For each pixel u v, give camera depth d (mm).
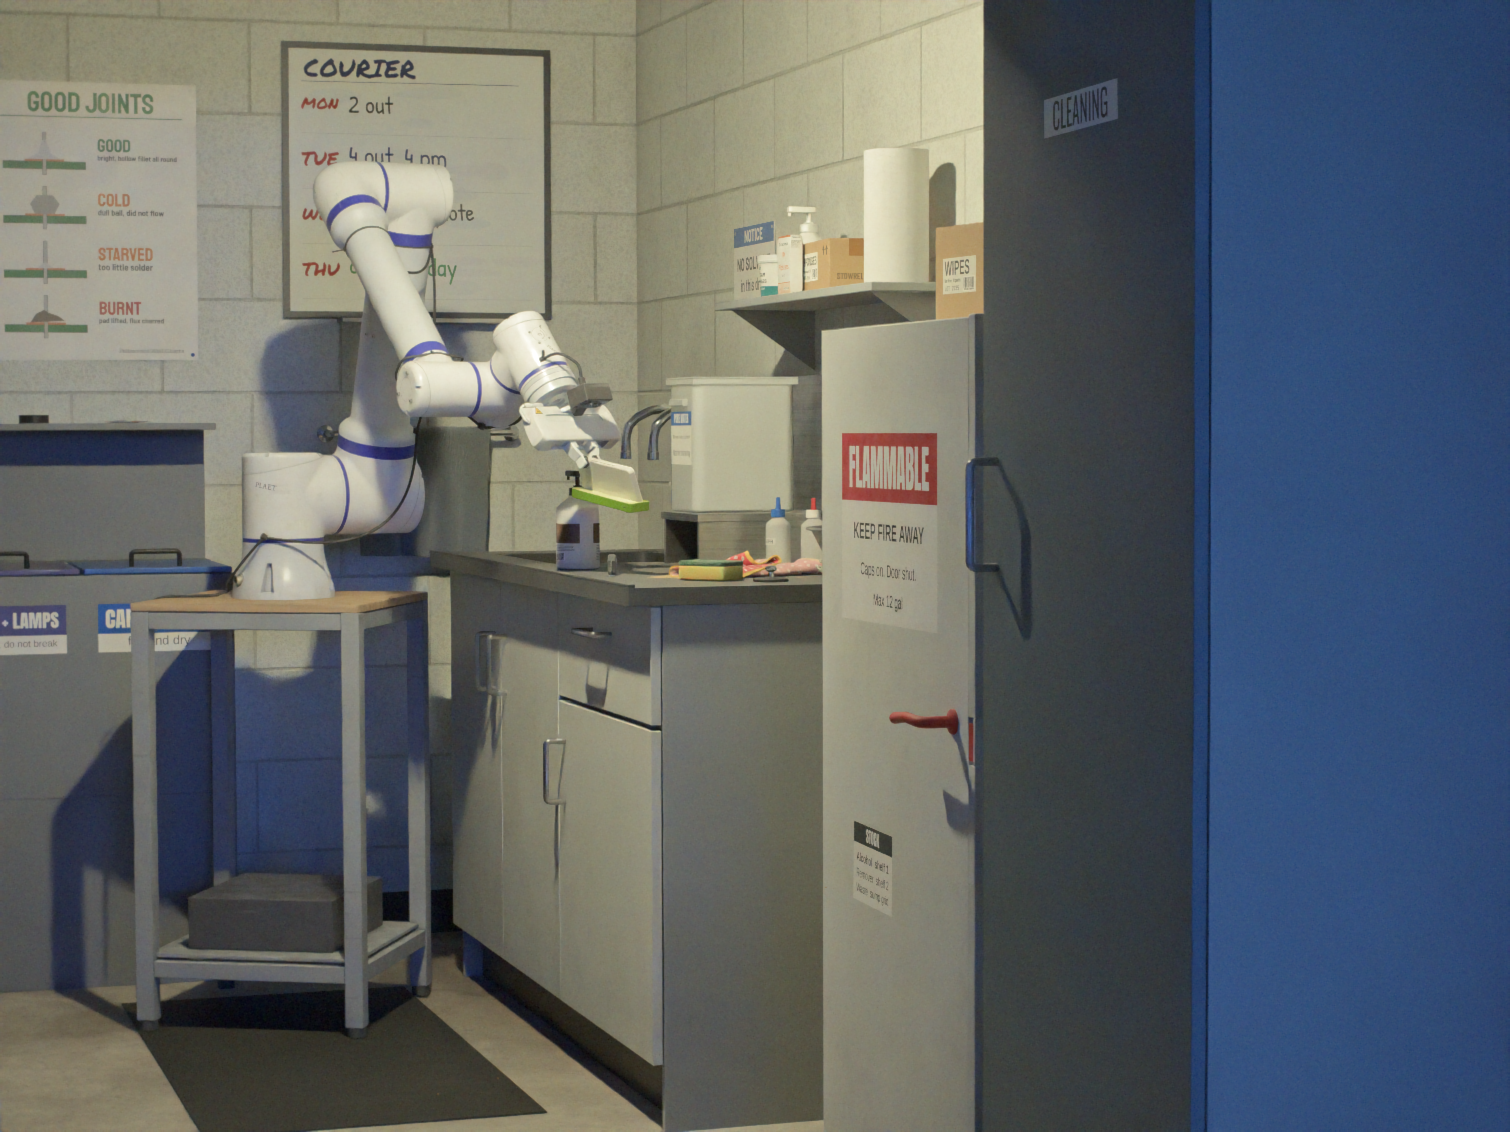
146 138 6539
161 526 6578
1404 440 3207
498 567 5654
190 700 6191
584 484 5273
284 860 6713
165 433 6572
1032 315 3523
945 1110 3857
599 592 4968
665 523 5695
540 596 5512
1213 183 3121
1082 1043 3425
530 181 6809
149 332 6560
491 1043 5590
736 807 4885
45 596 6086
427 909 6041
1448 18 3202
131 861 6166
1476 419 3235
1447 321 3218
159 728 6173
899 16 5290
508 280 6803
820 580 5021
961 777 3785
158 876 6186
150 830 5661
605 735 5099
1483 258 3229
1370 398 3192
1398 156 3190
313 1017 5820
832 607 4233
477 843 6046
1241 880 3168
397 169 5694
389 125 6699
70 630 6106
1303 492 3171
